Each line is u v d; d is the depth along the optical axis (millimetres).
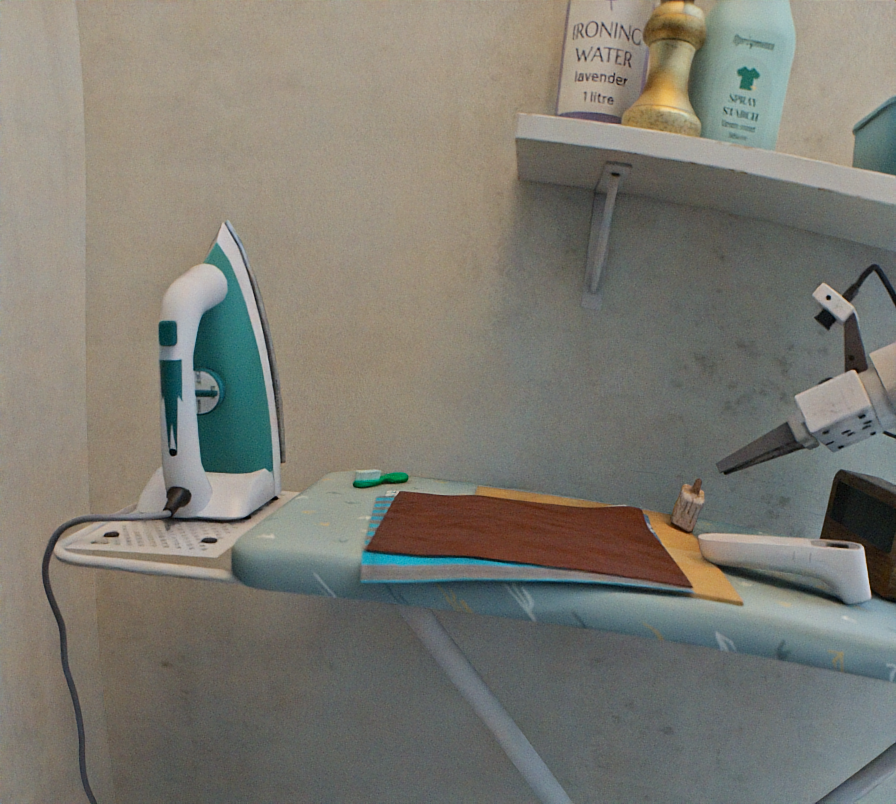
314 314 800
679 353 778
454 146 692
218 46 656
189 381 617
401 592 570
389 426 858
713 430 815
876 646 545
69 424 845
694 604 551
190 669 1039
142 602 997
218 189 733
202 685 1049
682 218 703
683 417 813
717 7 526
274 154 710
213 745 1094
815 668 938
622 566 578
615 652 963
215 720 1074
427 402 840
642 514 740
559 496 833
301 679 1029
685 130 536
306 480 899
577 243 732
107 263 781
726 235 705
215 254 626
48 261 713
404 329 800
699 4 598
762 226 694
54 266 726
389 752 1069
